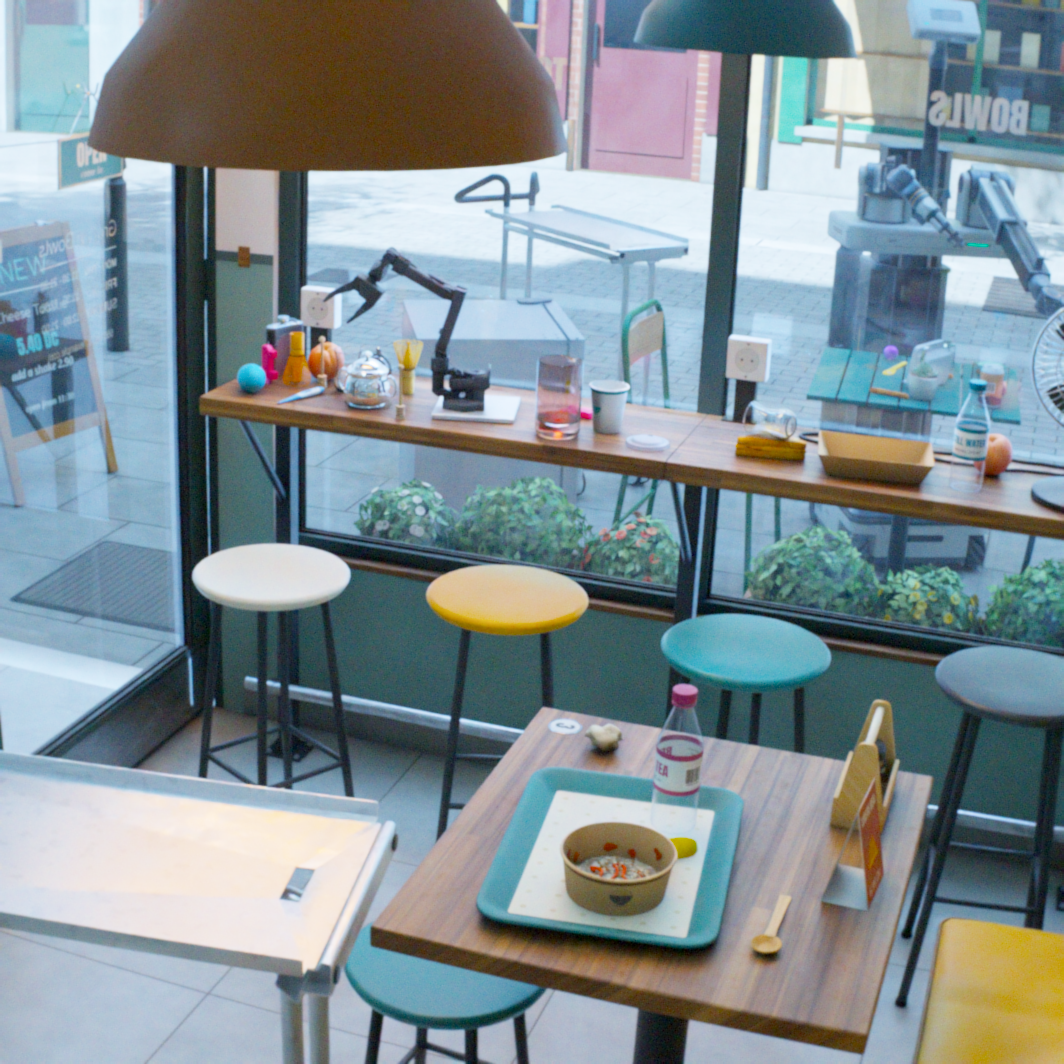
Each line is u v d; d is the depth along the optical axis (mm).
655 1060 2325
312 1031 1930
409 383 3529
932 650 3575
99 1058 2860
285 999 1780
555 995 3130
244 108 764
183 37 790
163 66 788
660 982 1942
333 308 3658
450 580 3340
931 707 3595
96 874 1798
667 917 2071
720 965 1979
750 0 1772
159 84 784
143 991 3064
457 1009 2347
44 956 3145
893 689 3611
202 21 788
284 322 3610
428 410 3429
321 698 3749
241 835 1898
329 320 3670
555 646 3850
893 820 2328
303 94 761
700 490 3456
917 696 3598
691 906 2097
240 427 3943
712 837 2263
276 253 3787
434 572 3898
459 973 2437
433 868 2166
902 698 3611
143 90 789
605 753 2495
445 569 3904
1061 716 2851
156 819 1920
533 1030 3022
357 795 3835
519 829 2236
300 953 1682
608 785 2375
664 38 1811
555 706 3899
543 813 2308
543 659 3240
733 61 3323
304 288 3669
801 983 1947
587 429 3349
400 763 3993
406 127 773
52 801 1943
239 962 1650
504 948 1999
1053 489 3042
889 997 3147
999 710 2866
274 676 4133
